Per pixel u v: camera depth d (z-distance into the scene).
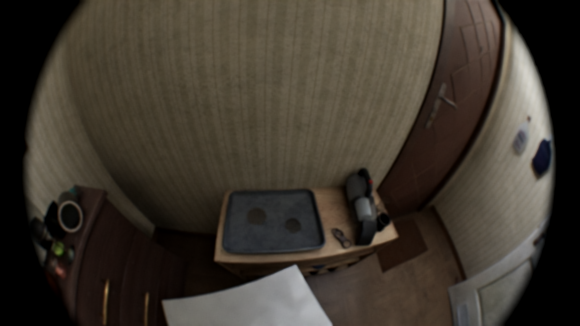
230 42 0.265
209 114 0.386
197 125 0.402
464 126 0.510
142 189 0.560
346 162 0.576
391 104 0.412
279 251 0.420
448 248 0.828
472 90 0.335
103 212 0.223
